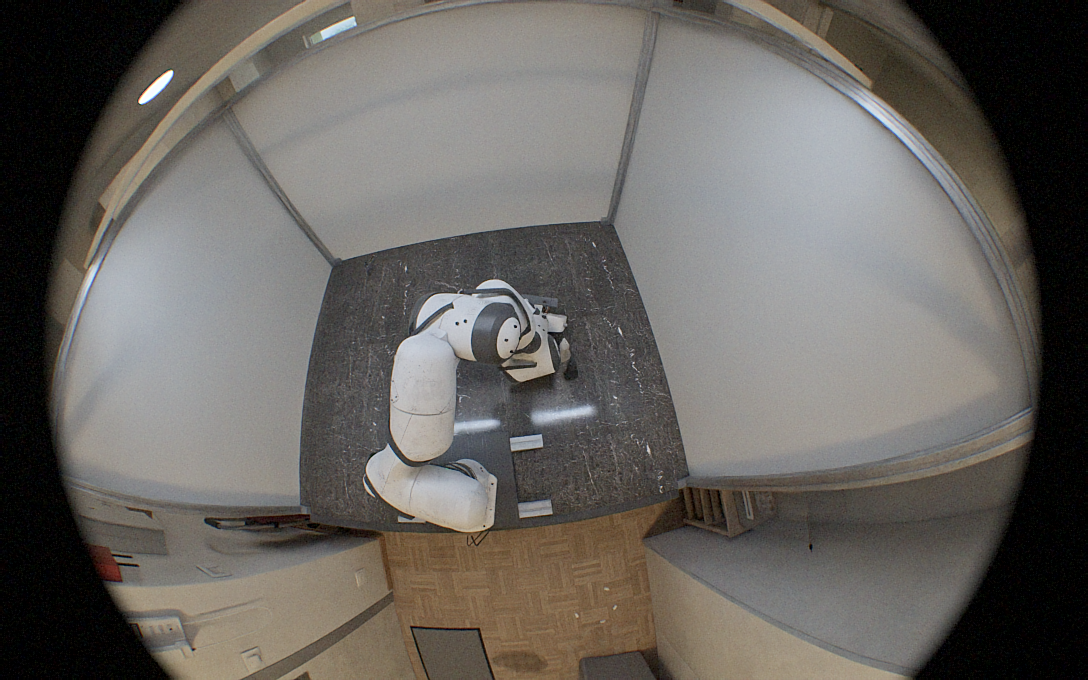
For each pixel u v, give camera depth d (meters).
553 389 0.951
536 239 1.229
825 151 0.233
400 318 1.066
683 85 0.498
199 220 0.399
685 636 0.705
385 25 0.388
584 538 1.354
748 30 0.216
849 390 0.278
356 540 1.176
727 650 0.436
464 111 0.723
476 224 1.205
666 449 0.862
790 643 0.239
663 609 0.953
